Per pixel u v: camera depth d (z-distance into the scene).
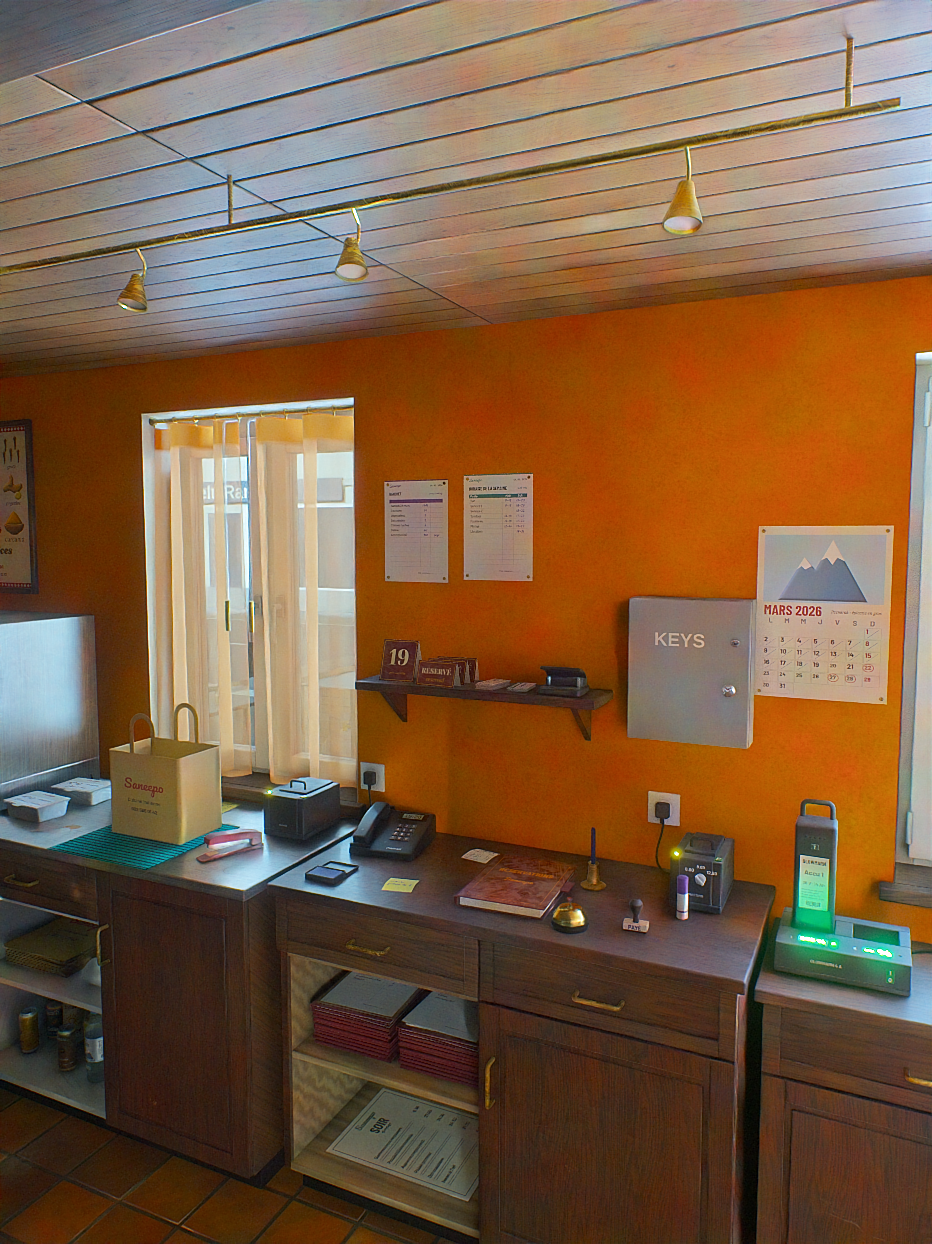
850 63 1.034
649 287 2.064
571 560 2.379
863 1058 1.803
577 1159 1.934
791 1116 1.870
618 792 2.373
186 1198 2.314
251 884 2.219
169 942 2.322
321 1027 2.312
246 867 2.333
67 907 2.477
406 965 2.091
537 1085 1.962
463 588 2.523
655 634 2.204
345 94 1.163
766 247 1.778
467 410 2.475
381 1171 2.273
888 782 2.088
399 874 2.285
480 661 2.518
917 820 2.184
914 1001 1.813
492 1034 1.999
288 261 1.871
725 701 2.144
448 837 2.566
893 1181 1.792
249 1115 2.259
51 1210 2.273
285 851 2.451
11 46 0.714
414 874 2.285
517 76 1.118
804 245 1.766
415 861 2.376
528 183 1.456
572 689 2.271
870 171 1.408
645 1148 1.865
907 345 2.001
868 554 2.066
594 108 1.201
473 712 2.540
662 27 1.010
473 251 1.807
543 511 2.402
